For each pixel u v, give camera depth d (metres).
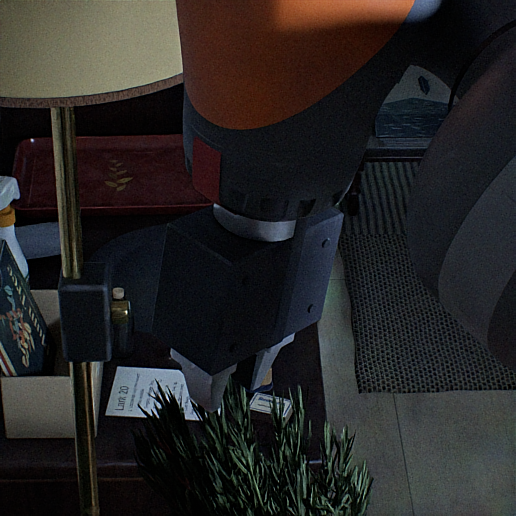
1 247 1.988
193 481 1.009
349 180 0.839
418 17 0.776
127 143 2.583
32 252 2.255
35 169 2.517
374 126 3.524
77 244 1.436
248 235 0.856
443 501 2.715
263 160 0.801
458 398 2.969
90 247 2.324
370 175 3.707
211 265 0.844
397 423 2.902
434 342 3.117
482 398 2.970
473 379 3.012
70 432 1.932
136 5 1.175
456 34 0.819
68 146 1.379
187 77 0.810
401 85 3.567
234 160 0.806
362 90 0.784
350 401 2.959
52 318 2.074
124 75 1.192
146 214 2.399
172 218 2.399
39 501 1.958
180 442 0.982
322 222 0.887
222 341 0.863
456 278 0.683
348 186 0.848
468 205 0.669
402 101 3.537
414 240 0.704
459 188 0.672
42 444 1.926
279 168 0.803
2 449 1.917
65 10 1.157
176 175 2.503
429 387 2.989
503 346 0.681
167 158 2.552
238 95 0.780
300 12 0.738
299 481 0.937
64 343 1.477
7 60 1.171
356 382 3.011
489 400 2.964
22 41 1.164
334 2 0.739
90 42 1.171
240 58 0.765
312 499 0.951
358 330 3.152
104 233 2.359
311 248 0.889
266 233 0.855
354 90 0.780
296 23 0.742
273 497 0.952
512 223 0.656
